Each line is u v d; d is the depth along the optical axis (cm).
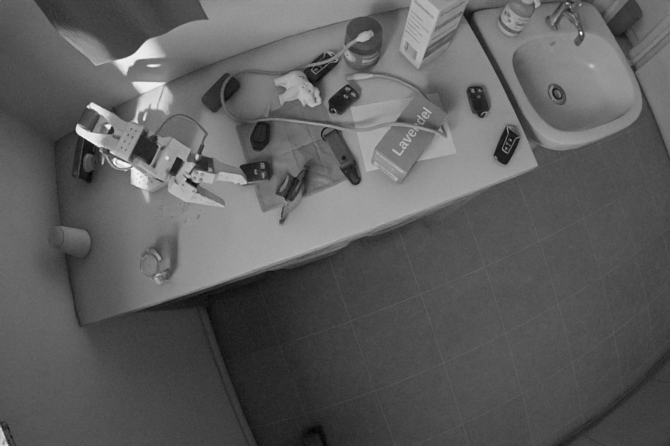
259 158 71.9
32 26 40.6
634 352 152.0
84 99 65.6
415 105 66.6
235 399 143.1
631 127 175.2
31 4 36.6
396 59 76.5
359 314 154.6
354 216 70.4
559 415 146.6
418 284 157.3
